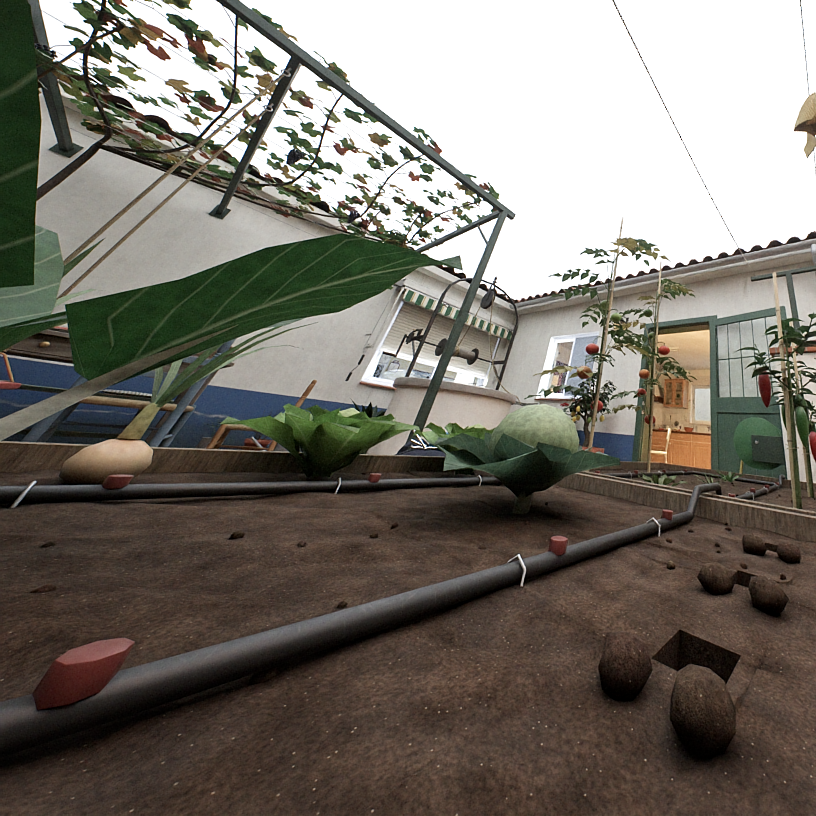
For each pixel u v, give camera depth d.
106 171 2.686
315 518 0.360
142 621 0.166
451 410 2.752
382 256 0.277
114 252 2.662
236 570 0.233
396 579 0.243
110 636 0.154
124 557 0.230
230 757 0.108
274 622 0.177
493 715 0.135
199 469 0.509
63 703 0.103
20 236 0.141
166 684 0.120
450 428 0.839
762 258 3.660
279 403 3.357
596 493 0.743
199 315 0.214
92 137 2.650
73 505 0.301
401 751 0.115
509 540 0.367
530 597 0.238
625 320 4.620
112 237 2.665
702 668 0.149
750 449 1.766
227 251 3.212
